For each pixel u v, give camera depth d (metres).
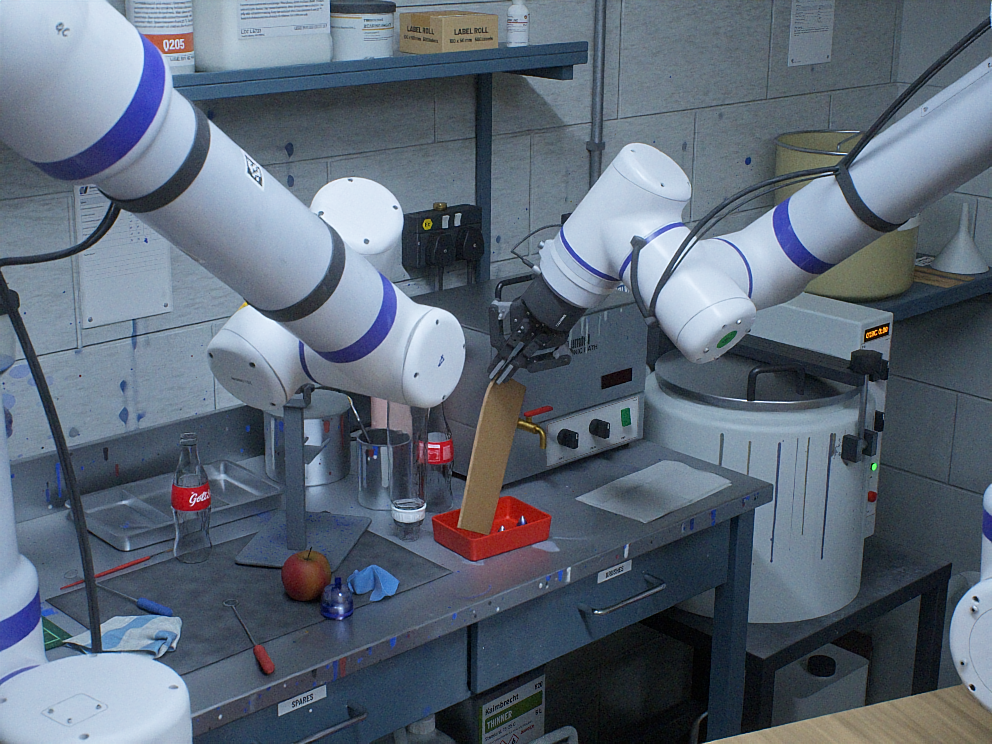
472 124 2.664
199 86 2.018
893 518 3.762
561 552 2.133
